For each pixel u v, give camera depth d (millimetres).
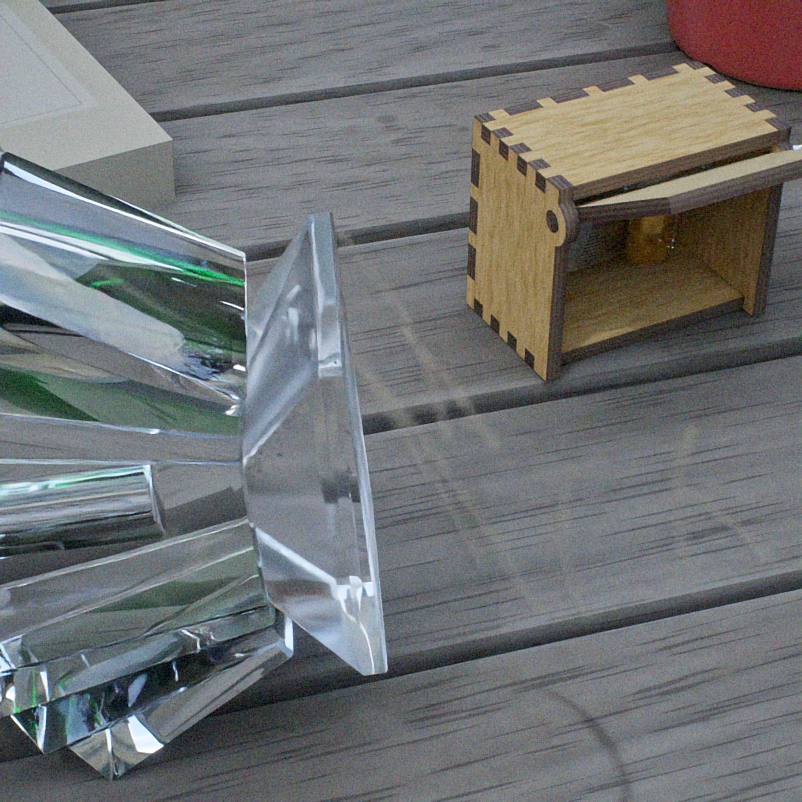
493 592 416
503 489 443
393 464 450
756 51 586
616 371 481
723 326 495
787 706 389
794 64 585
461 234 527
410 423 469
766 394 474
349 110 580
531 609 412
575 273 506
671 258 512
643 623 408
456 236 527
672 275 506
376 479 445
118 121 533
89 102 541
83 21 623
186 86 590
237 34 618
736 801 369
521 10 635
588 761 376
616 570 422
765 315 499
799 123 579
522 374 477
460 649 405
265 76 596
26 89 547
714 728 384
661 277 505
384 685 392
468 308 499
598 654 400
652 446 457
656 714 387
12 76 553
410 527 432
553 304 462
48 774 371
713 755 378
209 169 551
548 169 451
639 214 425
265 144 563
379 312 497
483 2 639
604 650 401
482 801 368
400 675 404
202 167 552
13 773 371
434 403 469
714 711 388
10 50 565
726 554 427
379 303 501
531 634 409
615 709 388
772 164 432
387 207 537
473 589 416
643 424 463
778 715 387
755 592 423
